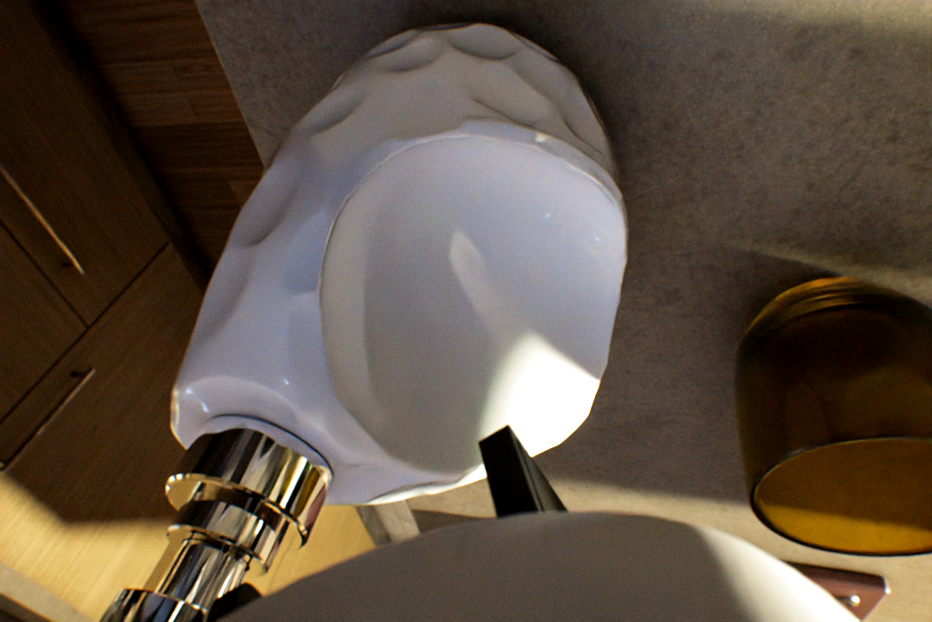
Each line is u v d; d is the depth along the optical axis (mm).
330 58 219
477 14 197
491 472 61
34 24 1145
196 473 115
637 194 230
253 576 124
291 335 119
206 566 111
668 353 287
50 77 1180
